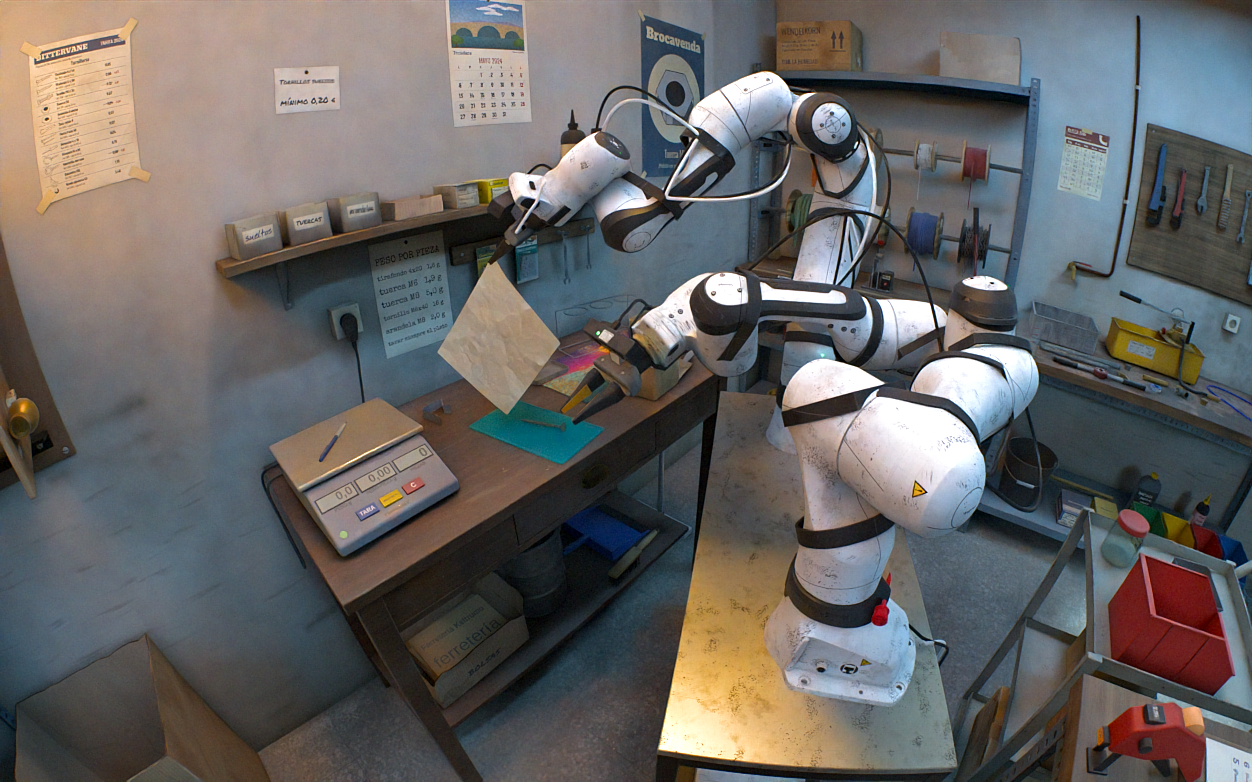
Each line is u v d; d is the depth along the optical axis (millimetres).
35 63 393
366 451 875
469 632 1338
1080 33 1233
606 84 1474
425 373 1305
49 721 559
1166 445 1498
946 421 403
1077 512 1545
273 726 1118
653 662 1501
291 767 1063
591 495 1141
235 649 1005
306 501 798
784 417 551
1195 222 1157
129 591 766
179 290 770
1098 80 1268
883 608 511
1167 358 1286
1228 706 310
